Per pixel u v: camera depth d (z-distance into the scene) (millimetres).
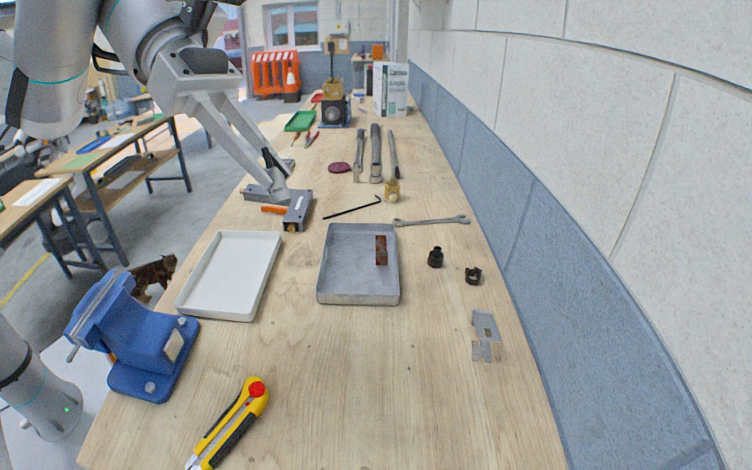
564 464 296
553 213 430
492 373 432
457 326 513
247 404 380
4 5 3175
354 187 928
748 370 102
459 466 320
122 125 2211
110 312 370
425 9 1430
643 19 201
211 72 252
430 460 330
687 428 144
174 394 392
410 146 1217
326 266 638
